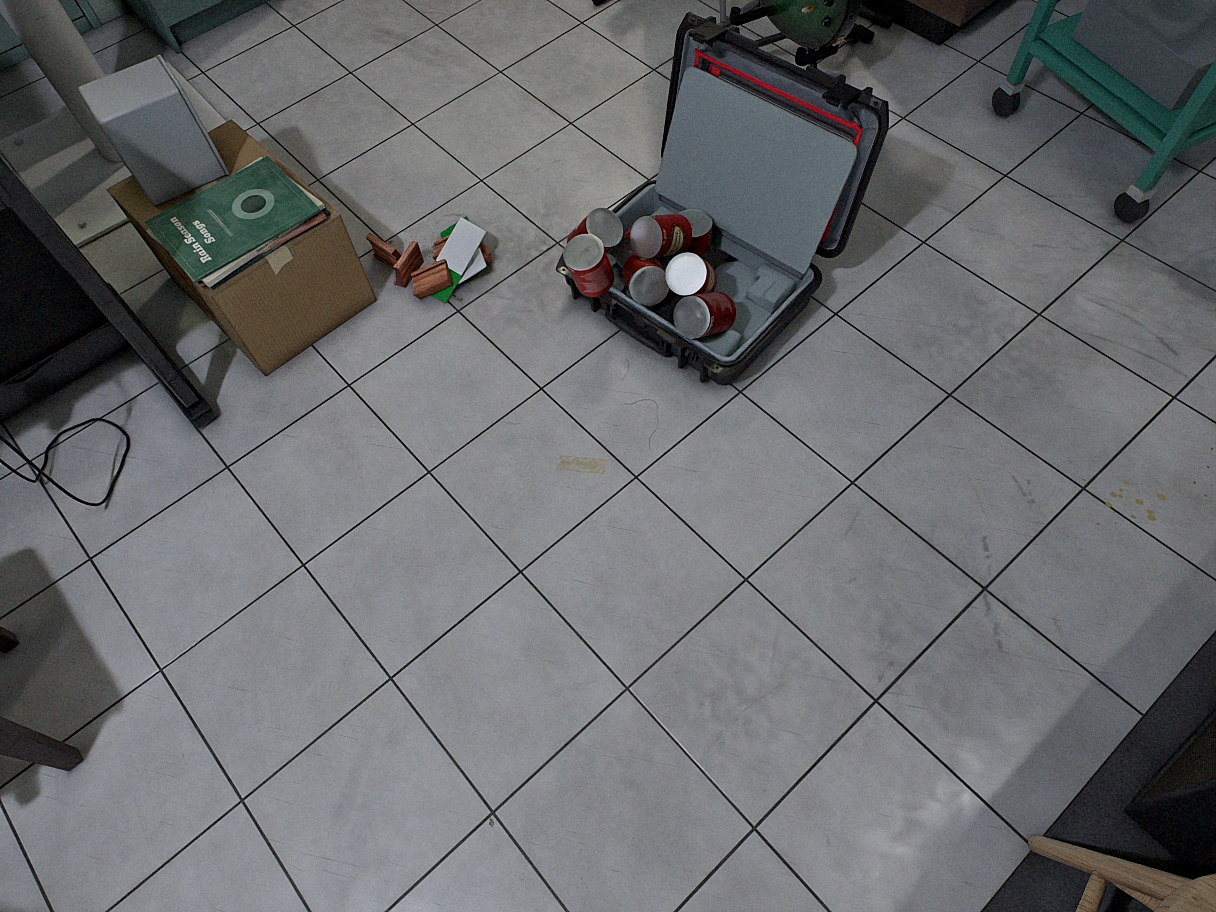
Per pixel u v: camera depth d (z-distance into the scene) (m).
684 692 1.514
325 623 1.620
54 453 1.853
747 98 1.770
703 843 1.391
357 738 1.509
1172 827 1.282
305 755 1.500
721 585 1.610
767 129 1.770
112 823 1.465
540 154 2.241
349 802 1.456
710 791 1.430
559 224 2.110
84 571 1.706
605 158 2.218
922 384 1.810
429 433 1.822
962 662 1.513
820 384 1.826
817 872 1.361
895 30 2.402
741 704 1.498
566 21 2.517
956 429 1.750
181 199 1.835
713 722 1.485
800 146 1.740
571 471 1.755
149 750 1.522
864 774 1.429
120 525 1.754
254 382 1.918
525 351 1.918
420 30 2.536
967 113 2.216
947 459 1.717
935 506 1.667
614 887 1.367
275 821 1.449
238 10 2.607
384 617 1.619
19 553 1.736
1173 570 1.576
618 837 1.403
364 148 2.291
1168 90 1.835
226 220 1.747
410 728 1.511
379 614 1.622
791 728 1.473
